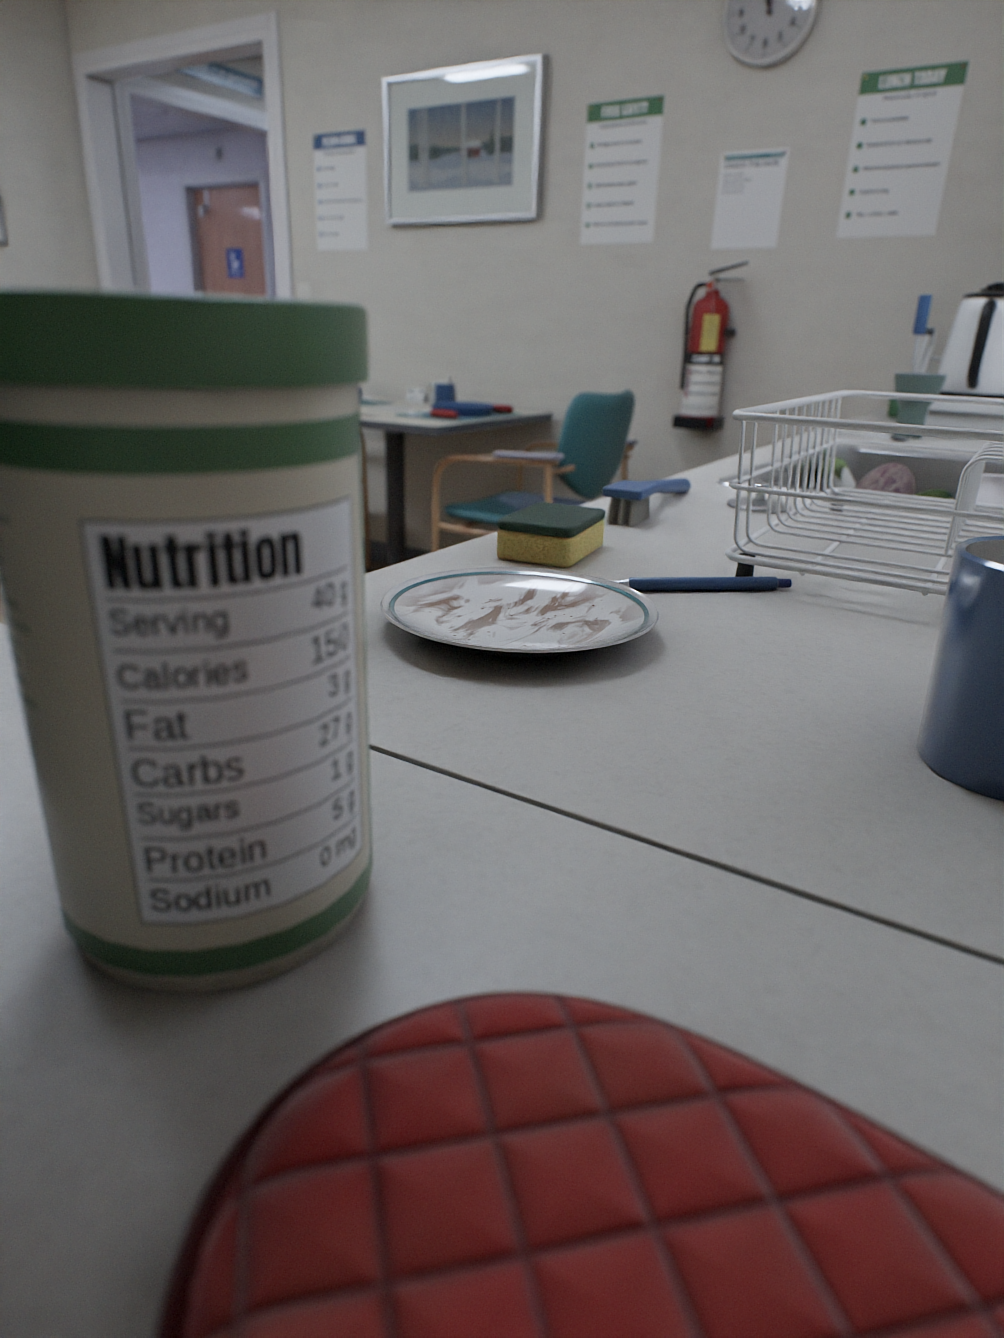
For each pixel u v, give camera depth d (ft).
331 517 0.688
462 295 11.101
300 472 0.646
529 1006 0.644
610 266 9.969
